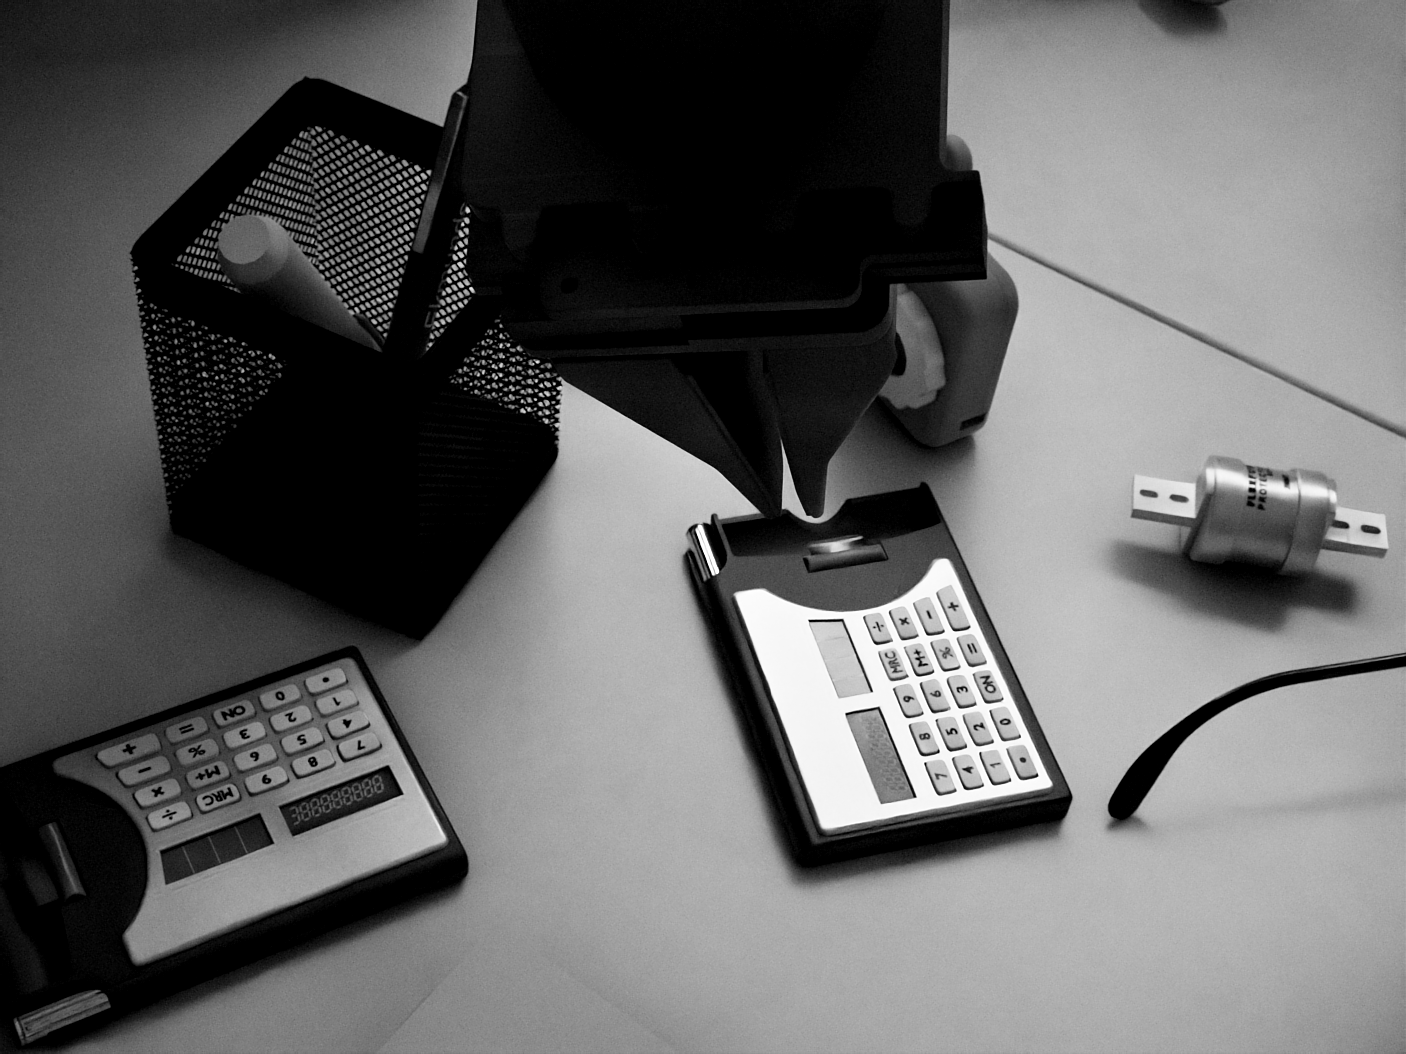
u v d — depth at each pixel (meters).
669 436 0.388
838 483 0.619
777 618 0.573
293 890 0.511
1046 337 0.663
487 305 0.519
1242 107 0.740
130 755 0.530
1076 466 0.630
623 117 0.331
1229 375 0.658
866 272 0.338
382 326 0.614
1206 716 0.545
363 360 0.500
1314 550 0.590
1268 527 0.590
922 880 0.538
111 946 0.501
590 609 0.584
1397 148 0.731
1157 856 0.548
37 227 0.661
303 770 0.531
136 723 0.539
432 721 0.557
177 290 0.515
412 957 0.515
